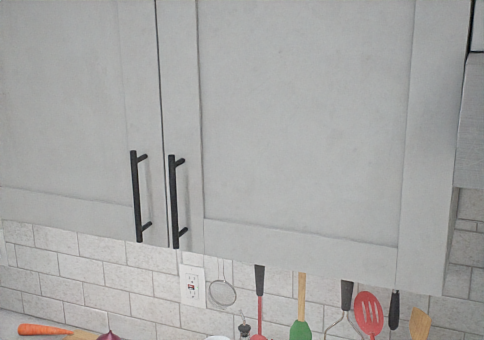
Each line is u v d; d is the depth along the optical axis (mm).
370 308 1311
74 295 1656
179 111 980
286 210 965
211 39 929
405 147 853
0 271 1746
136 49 978
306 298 1367
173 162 964
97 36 1009
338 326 1356
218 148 981
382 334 1318
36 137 1126
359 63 851
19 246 1685
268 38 893
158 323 1567
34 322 1720
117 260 1558
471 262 1194
